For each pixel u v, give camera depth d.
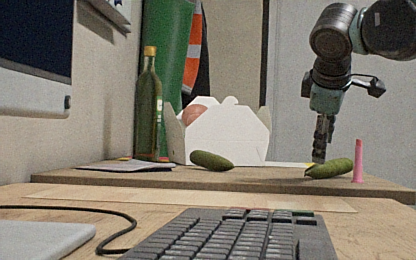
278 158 3.141
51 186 1.106
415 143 3.104
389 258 0.566
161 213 0.808
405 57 1.105
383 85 1.236
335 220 0.806
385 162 3.111
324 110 1.237
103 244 0.562
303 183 1.248
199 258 0.418
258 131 1.752
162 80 2.331
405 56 1.101
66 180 1.223
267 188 1.201
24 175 1.229
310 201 1.011
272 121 3.113
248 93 3.096
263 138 1.759
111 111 1.953
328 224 0.768
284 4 3.142
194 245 0.462
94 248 0.559
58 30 0.684
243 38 3.099
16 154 1.183
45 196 0.936
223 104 1.712
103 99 1.844
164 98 2.341
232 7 3.103
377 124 3.114
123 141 2.151
